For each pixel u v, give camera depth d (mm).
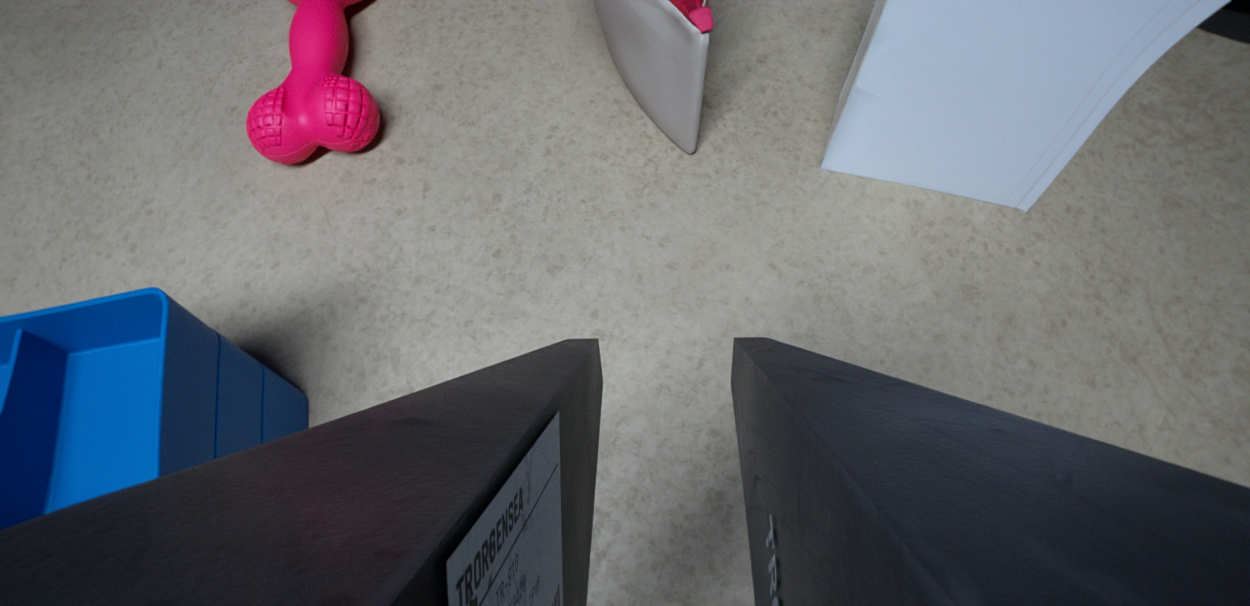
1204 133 364
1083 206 346
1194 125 366
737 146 371
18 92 421
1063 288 326
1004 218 344
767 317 327
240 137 389
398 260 349
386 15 426
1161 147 361
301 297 342
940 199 351
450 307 336
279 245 356
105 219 370
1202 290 321
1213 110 370
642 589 277
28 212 376
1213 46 391
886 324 322
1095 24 235
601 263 343
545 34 412
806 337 321
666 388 313
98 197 377
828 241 343
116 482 222
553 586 62
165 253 358
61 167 390
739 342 102
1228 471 283
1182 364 305
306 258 352
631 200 359
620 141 376
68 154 394
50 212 375
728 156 368
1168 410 295
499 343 327
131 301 220
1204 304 318
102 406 235
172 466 199
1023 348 314
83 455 227
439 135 383
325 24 375
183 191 375
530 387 70
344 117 348
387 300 339
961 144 319
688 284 336
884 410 57
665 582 278
